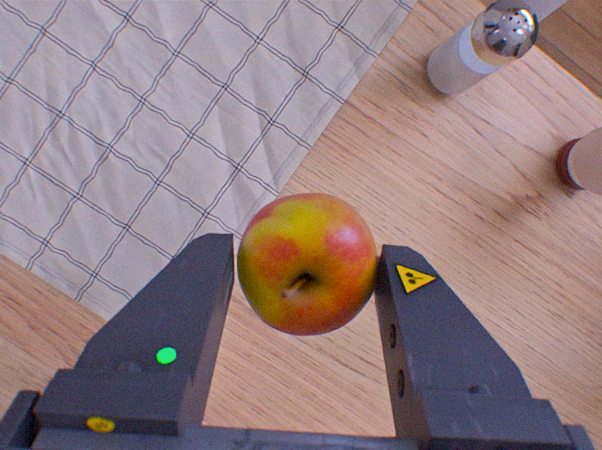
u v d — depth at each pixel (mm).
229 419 318
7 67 289
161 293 145
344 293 165
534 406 111
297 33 301
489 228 322
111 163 298
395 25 306
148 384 109
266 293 167
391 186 315
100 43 292
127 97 296
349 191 313
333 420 323
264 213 173
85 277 302
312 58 303
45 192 296
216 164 304
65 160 296
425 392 112
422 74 311
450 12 309
